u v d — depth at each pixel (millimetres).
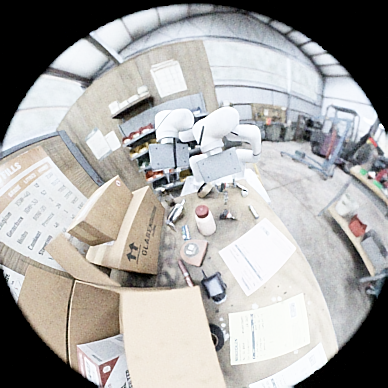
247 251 230
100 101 508
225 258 235
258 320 103
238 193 389
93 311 86
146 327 56
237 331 99
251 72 1301
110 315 119
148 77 509
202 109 975
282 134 2969
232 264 219
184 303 89
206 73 573
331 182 965
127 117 851
